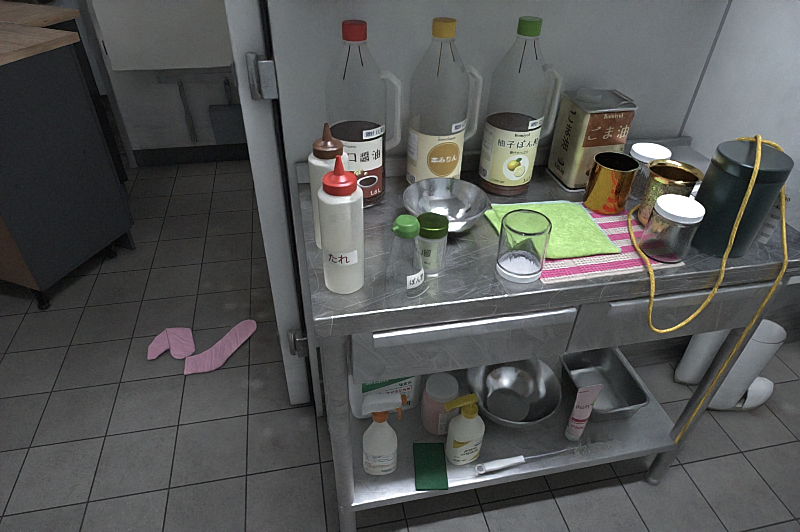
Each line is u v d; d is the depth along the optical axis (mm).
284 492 1360
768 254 886
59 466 1401
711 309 957
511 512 1332
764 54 1105
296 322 1362
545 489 1384
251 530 1280
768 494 1387
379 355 846
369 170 921
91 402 1570
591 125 955
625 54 1039
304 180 1039
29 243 1710
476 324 799
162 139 2721
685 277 842
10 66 1526
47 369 1667
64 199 1798
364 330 764
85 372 1661
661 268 845
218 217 2408
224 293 1983
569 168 1022
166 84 2561
